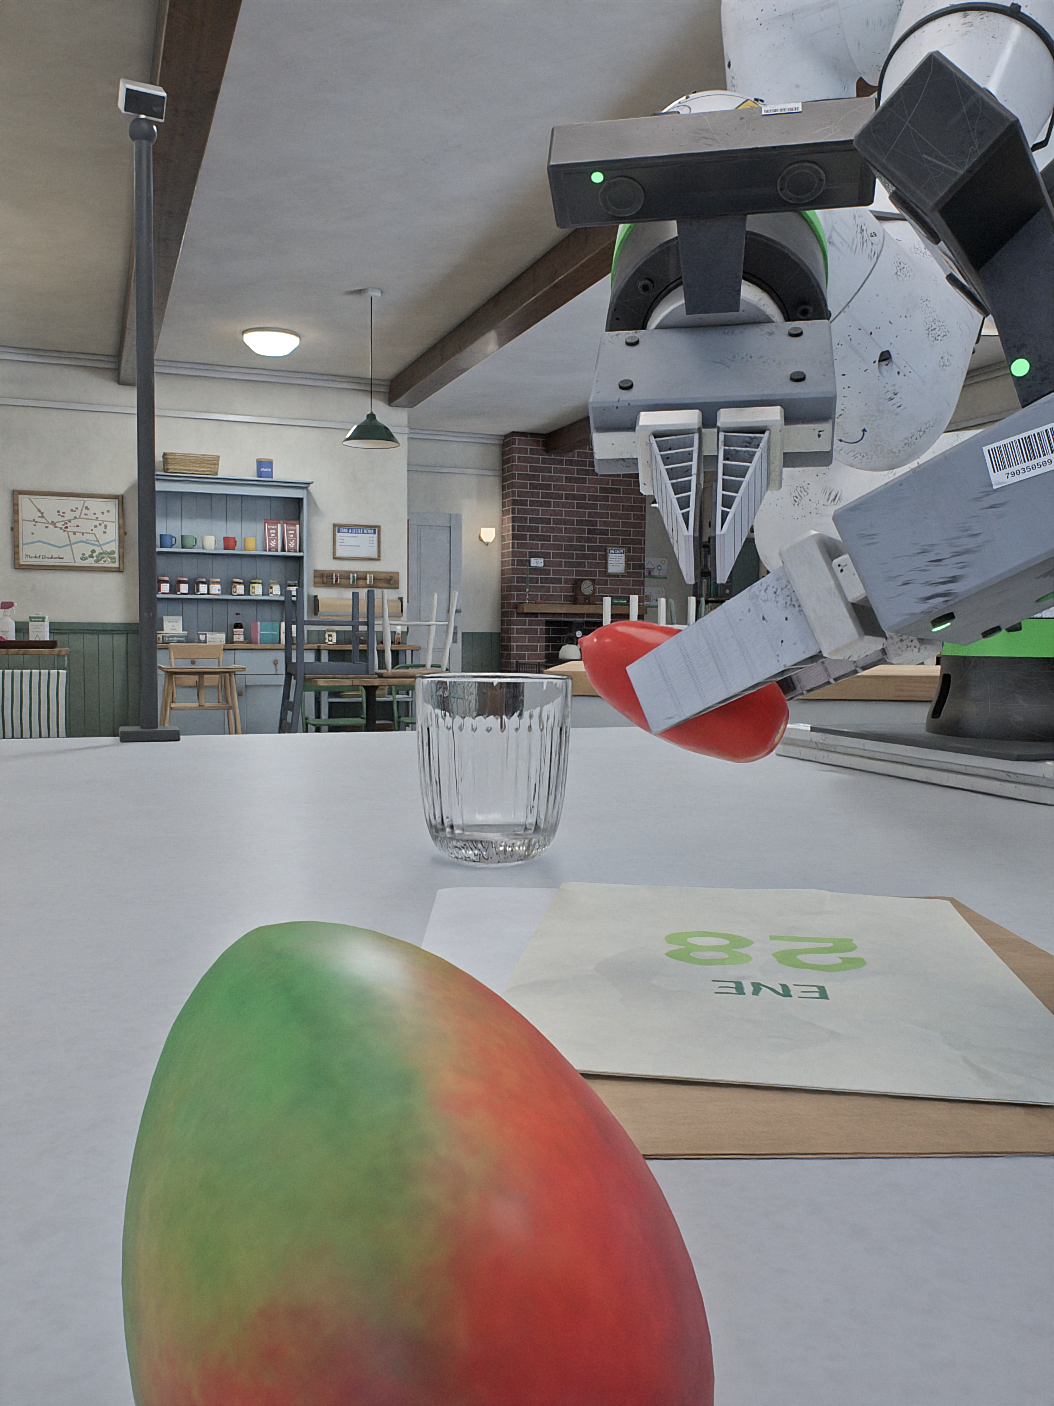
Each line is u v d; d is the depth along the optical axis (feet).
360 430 19.537
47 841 2.074
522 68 11.921
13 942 1.403
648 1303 0.377
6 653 19.982
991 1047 1.041
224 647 24.554
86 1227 0.735
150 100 3.870
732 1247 0.719
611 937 1.408
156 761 3.360
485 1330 0.339
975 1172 0.823
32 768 3.162
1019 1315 0.650
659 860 1.954
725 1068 0.986
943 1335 0.630
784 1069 0.985
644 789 2.853
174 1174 0.398
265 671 24.921
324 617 26.283
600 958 1.316
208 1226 0.371
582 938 1.400
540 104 12.727
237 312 21.143
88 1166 0.819
